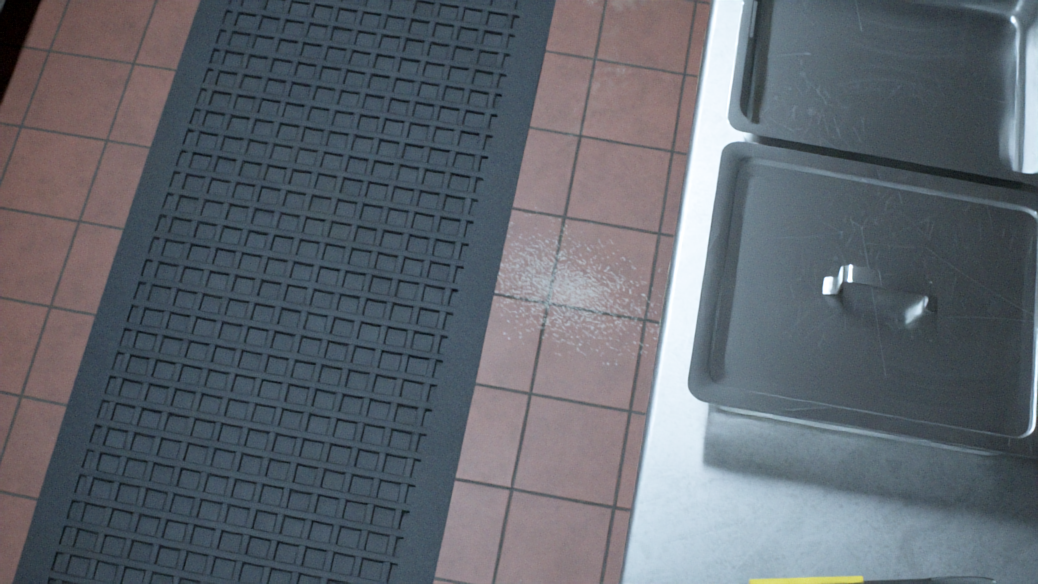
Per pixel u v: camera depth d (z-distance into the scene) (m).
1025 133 1.585
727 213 1.479
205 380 2.439
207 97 2.659
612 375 2.461
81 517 2.342
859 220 1.484
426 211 2.569
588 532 2.353
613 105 2.672
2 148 2.625
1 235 2.554
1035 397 1.403
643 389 2.452
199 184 2.595
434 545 2.338
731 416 1.464
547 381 2.456
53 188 2.593
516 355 2.474
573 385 2.454
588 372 2.463
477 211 2.570
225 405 2.422
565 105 2.671
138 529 2.342
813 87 1.619
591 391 2.450
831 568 1.403
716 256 1.459
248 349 2.461
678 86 2.690
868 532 1.417
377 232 2.552
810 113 1.606
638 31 2.738
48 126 2.644
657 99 2.679
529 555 2.337
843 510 1.426
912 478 1.440
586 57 2.713
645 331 2.494
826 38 1.646
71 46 2.714
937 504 1.429
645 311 2.509
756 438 1.455
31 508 2.357
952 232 1.480
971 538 1.415
